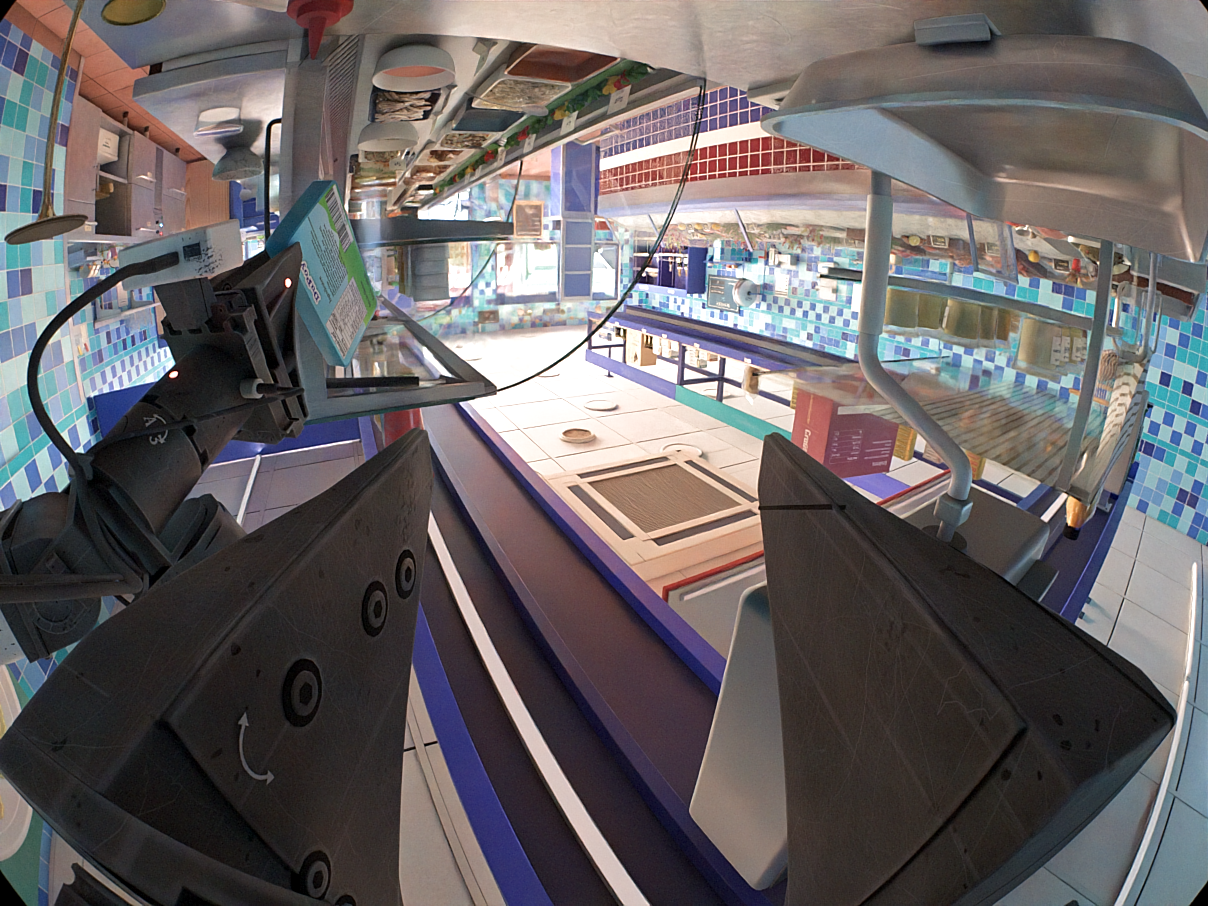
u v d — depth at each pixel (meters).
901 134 0.306
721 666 0.747
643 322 4.477
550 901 0.356
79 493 0.142
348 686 0.058
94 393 2.328
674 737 0.653
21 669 0.698
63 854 0.444
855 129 0.288
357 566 0.063
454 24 0.549
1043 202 0.342
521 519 1.235
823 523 0.068
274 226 3.875
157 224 2.460
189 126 0.595
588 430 3.669
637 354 4.310
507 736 0.647
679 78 0.841
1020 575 0.365
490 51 0.713
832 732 0.060
